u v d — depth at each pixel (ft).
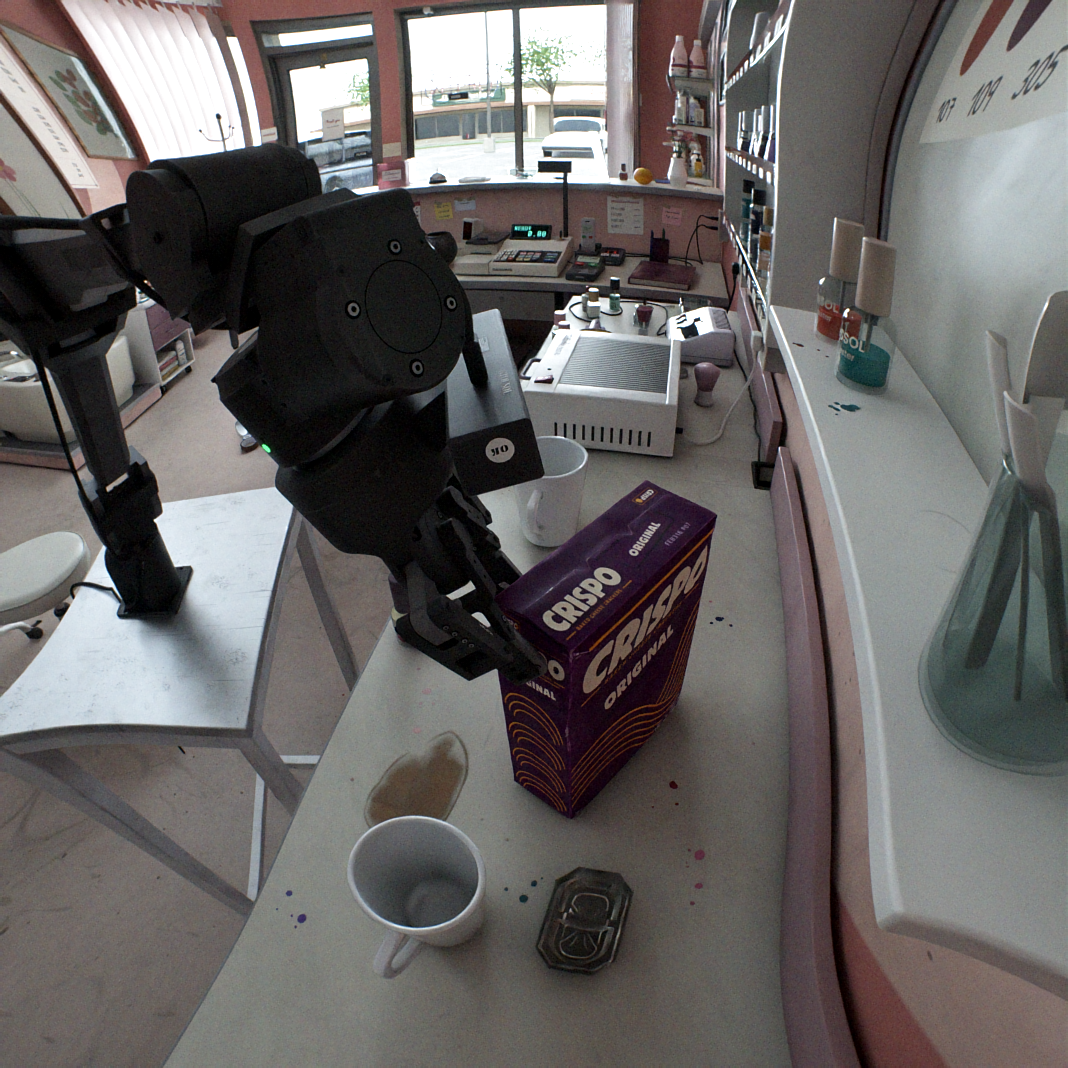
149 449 8.757
